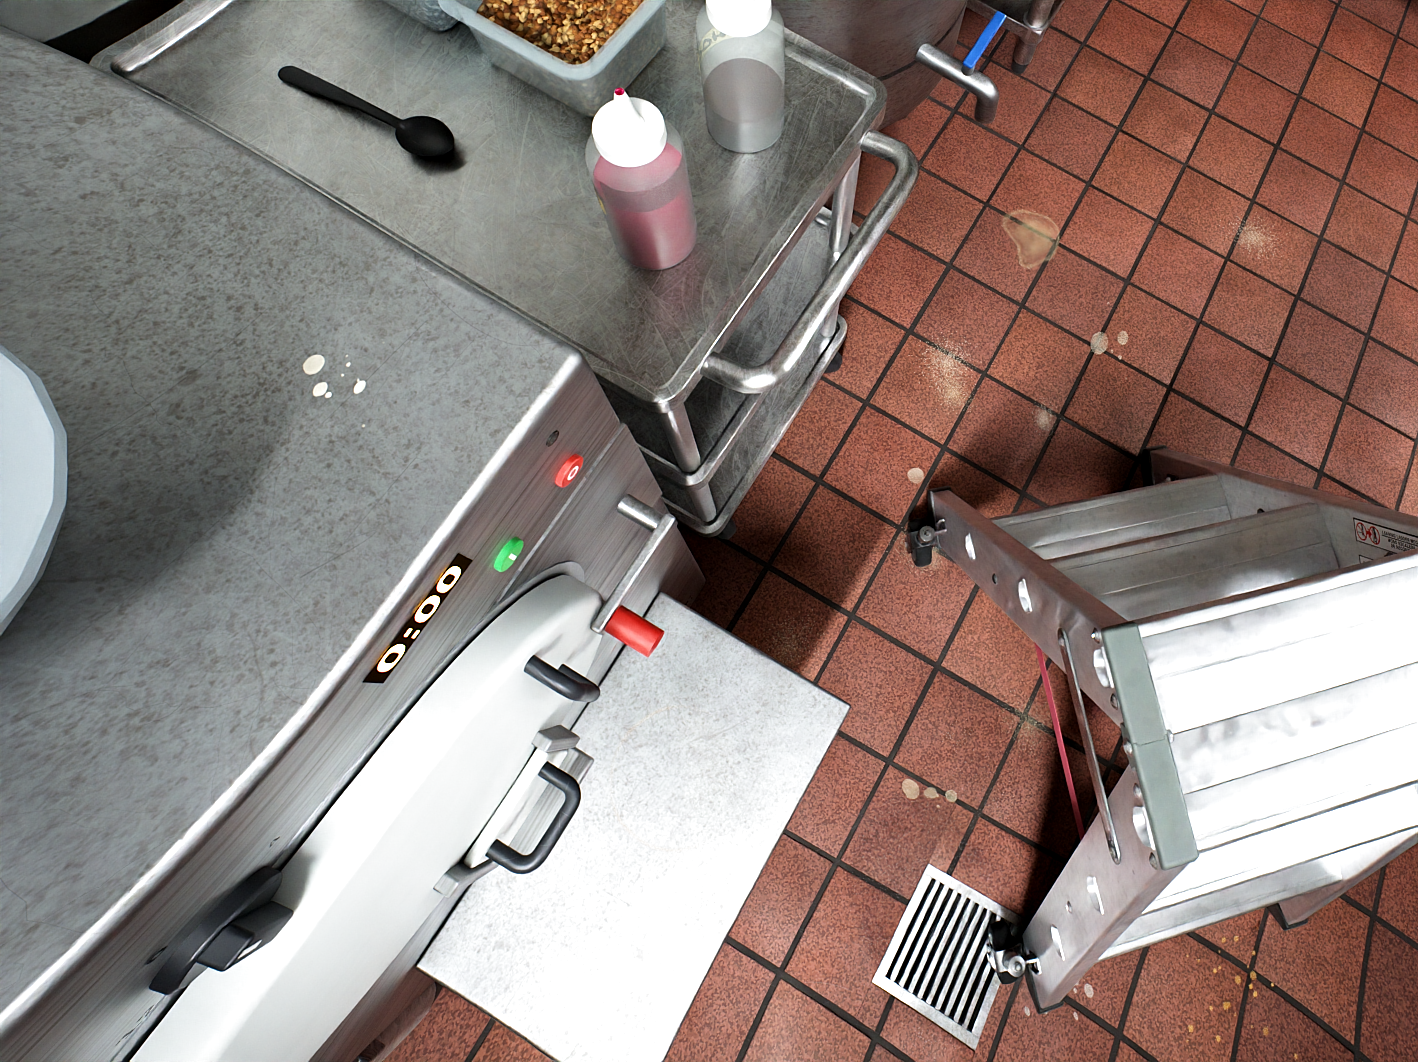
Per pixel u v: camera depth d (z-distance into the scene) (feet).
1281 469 5.881
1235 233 6.545
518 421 1.714
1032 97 6.756
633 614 2.402
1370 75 7.350
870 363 5.753
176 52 2.992
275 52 3.044
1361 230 6.718
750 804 3.448
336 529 1.590
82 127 1.814
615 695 3.529
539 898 3.229
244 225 1.780
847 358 5.744
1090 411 5.845
